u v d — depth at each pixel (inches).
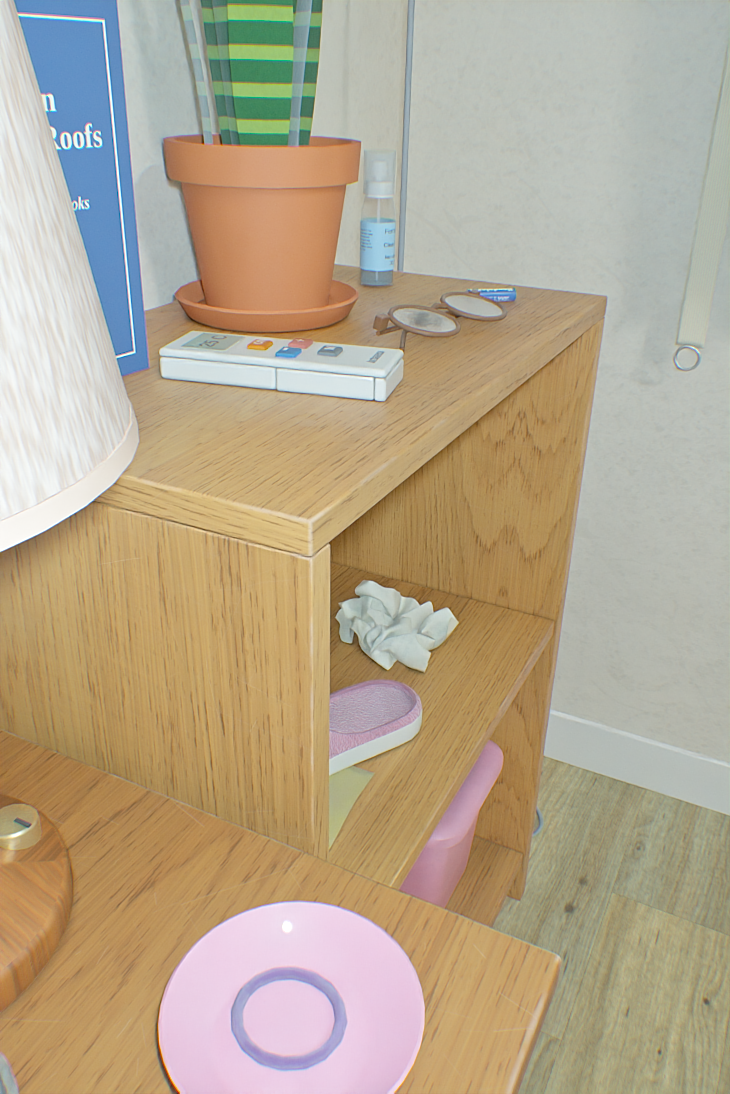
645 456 43.93
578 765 52.56
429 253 44.70
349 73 36.84
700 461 42.86
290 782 18.02
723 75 35.22
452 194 43.04
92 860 17.34
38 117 10.43
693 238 39.19
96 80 19.21
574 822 48.74
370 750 28.88
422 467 36.76
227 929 15.02
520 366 24.00
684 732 49.01
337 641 35.12
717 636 45.97
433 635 35.24
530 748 39.99
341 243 39.36
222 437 18.53
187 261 30.35
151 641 18.19
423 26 40.64
